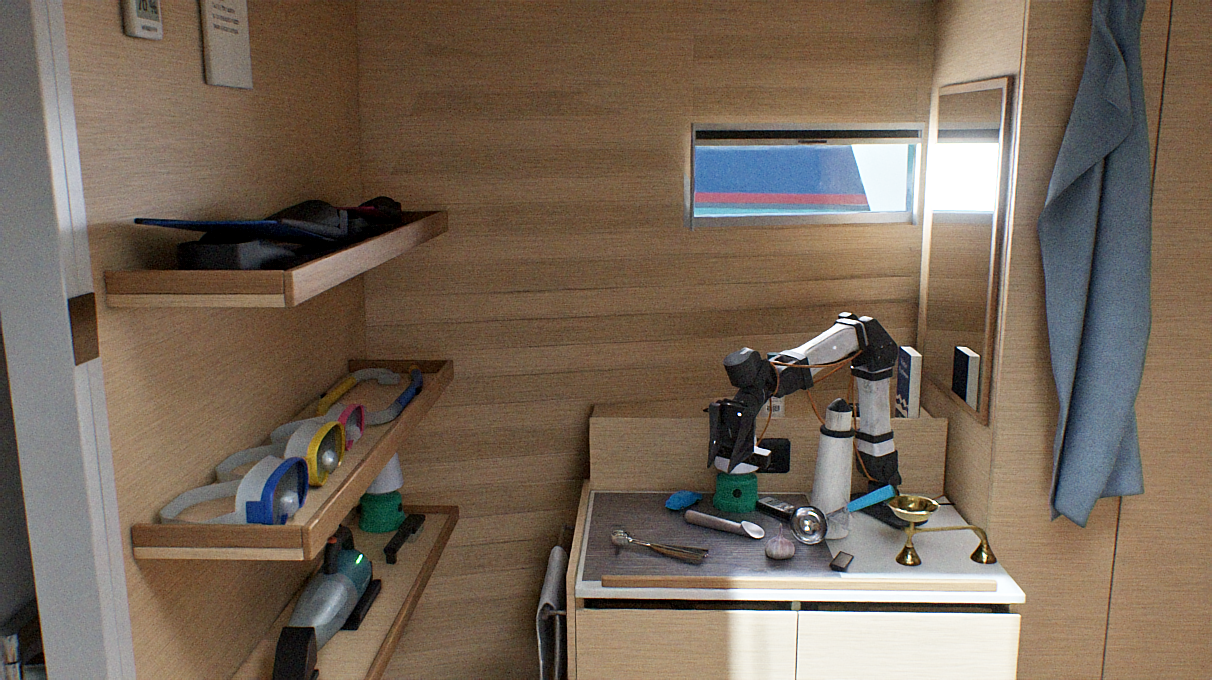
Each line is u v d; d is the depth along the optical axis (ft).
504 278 8.201
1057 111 6.222
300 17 6.487
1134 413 6.244
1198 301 6.425
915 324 9.048
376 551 7.057
